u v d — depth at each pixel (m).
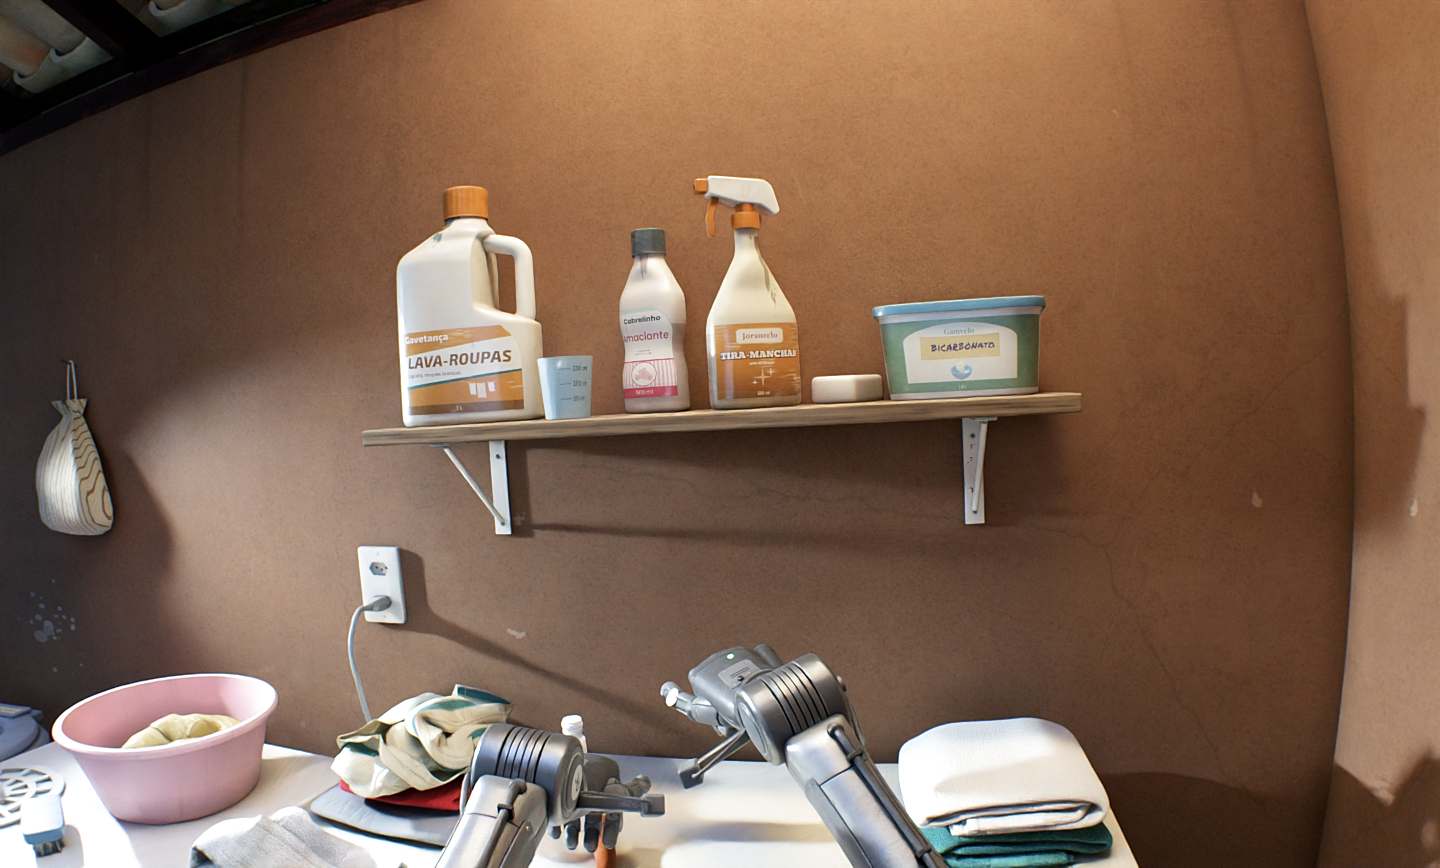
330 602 1.223
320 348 1.205
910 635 1.022
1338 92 0.820
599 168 1.089
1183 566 0.938
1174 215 0.922
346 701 1.227
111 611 1.357
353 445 1.197
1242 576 0.920
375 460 1.189
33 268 1.381
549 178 1.106
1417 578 0.728
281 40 1.280
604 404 1.101
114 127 1.310
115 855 0.813
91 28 1.230
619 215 1.085
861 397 0.931
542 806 0.559
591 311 1.100
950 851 0.756
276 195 1.216
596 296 1.097
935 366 0.859
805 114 1.023
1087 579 0.968
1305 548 0.898
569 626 1.128
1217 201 0.908
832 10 1.007
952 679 1.012
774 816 0.905
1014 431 0.983
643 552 1.098
